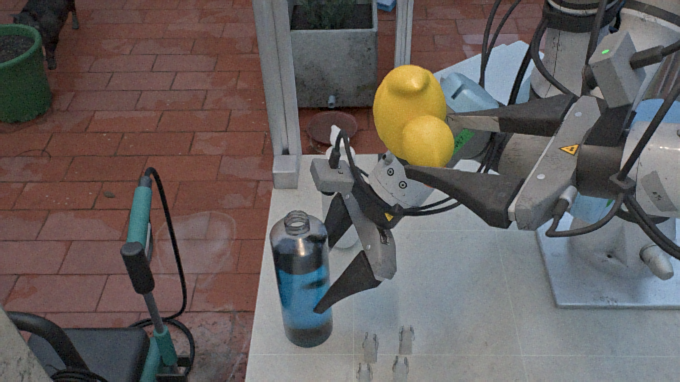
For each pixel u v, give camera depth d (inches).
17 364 23.18
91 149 97.94
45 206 89.14
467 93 22.87
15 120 102.72
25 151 98.00
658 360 29.03
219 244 83.07
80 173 93.98
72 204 89.27
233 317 74.70
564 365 28.96
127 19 127.09
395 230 35.22
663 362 28.96
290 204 36.93
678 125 16.35
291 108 35.62
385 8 126.47
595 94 23.61
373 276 25.05
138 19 126.99
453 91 23.12
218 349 71.63
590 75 16.15
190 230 85.00
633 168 16.23
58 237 84.81
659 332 30.09
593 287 31.55
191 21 125.95
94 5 131.67
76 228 85.91
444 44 117.13
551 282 31.90
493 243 34.33
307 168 39.17
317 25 95.04
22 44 101.16
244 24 124.52
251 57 115.78
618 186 16.11
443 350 29.67
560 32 26.93
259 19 31.80
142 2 132.12
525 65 28.65
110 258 81.87
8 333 22.59
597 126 16.66
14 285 79.23
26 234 85.38
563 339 29.93
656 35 22.38
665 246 16.08
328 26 93.57
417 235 34.90
